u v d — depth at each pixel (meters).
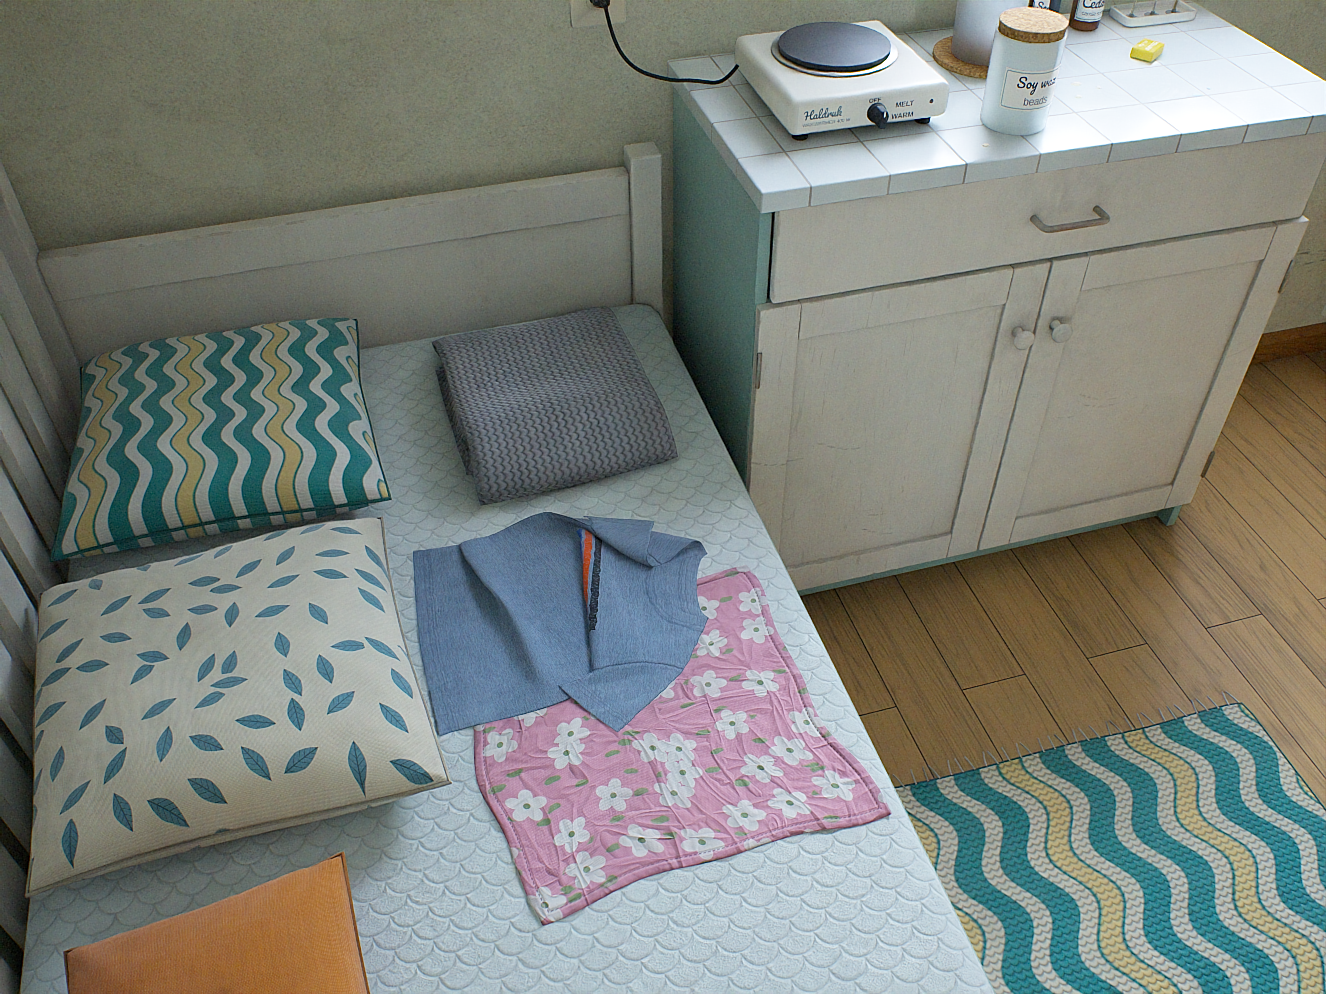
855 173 1.461
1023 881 1.677
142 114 1.578
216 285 1.712
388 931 1.109
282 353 1.597
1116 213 1.623
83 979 0.994
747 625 1.387
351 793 1.143
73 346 1.712
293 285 1.747
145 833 1.101
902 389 1.749
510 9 1.624
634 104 1.773
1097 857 1.704
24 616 1.344
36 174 1.591
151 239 1.643
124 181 1.633
